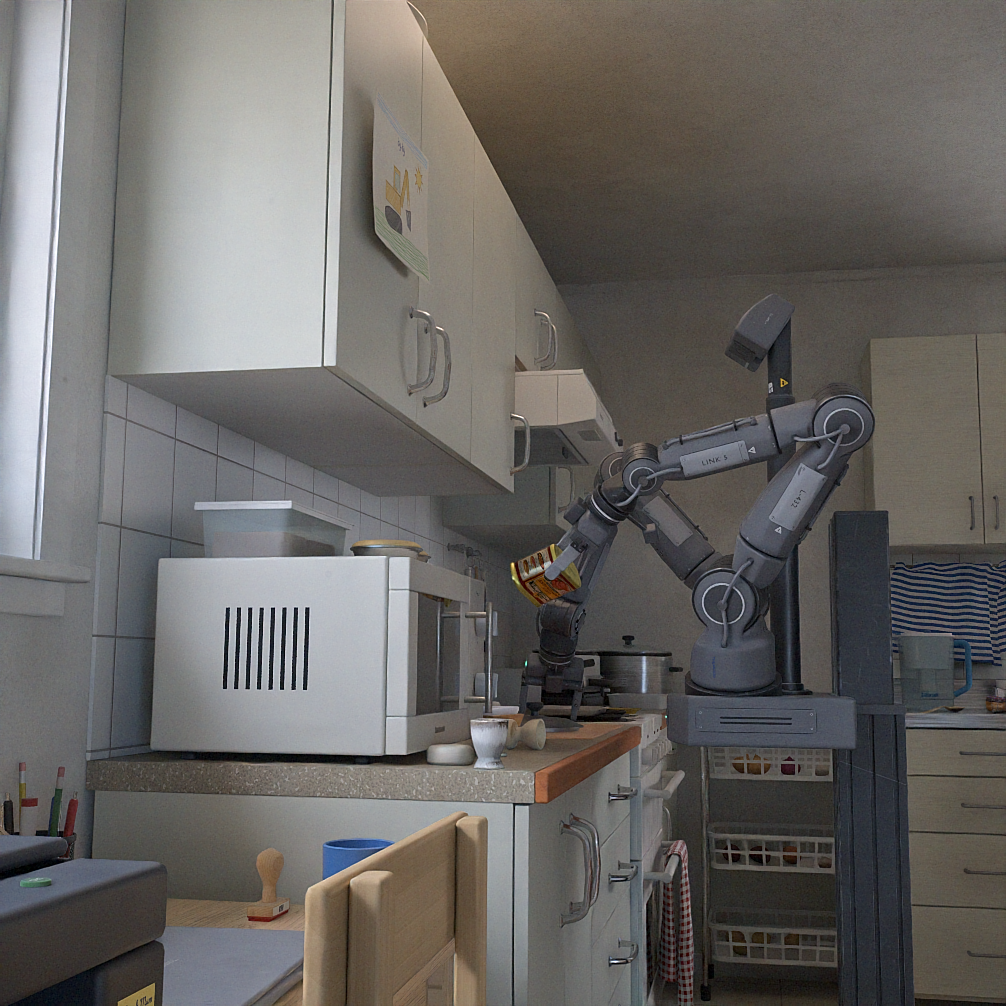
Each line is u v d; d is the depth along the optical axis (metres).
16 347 1.567
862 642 2.111
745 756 3.940
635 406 4.507
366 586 1.625
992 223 3.927
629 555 4.442
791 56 2.867
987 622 4.091
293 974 1.106
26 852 0.827
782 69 2.930
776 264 4.343
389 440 2.182
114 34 1.748
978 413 3.952
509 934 1.504
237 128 1.717
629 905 2.666
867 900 2.044
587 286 4.578
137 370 1.699
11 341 1.570
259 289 1.679
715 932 3.901
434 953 0.972
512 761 1.687
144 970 0.822
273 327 1.668
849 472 4.329
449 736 1.808
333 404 1.885
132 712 1.751
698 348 4.489
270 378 1.717
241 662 1.645
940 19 2.699
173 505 1.886
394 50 1.943
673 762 4.132
